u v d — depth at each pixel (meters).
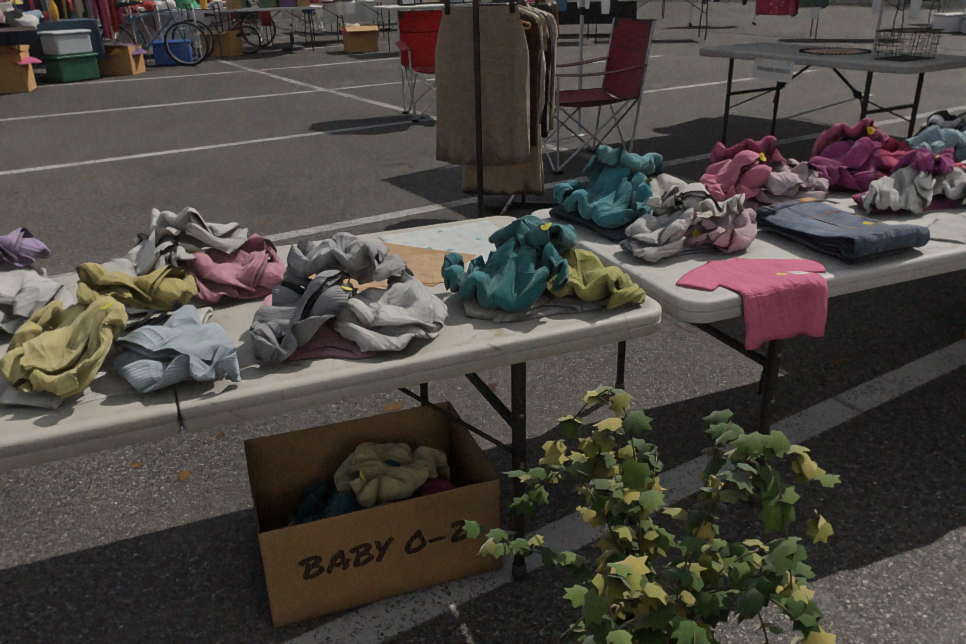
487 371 2.642
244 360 1.373
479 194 3.246
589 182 4.990
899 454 2.135
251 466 1.858
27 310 1.472
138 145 6.516
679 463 2.122
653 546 1.233
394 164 5.612
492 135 3.224
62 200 4.900
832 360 2.649
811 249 1.838
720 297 1.584
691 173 5.143
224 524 1.931
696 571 1.156
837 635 1.563
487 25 3.047
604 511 1.264
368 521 1.594
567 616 1.627
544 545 1.831
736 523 1.886
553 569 1.756
